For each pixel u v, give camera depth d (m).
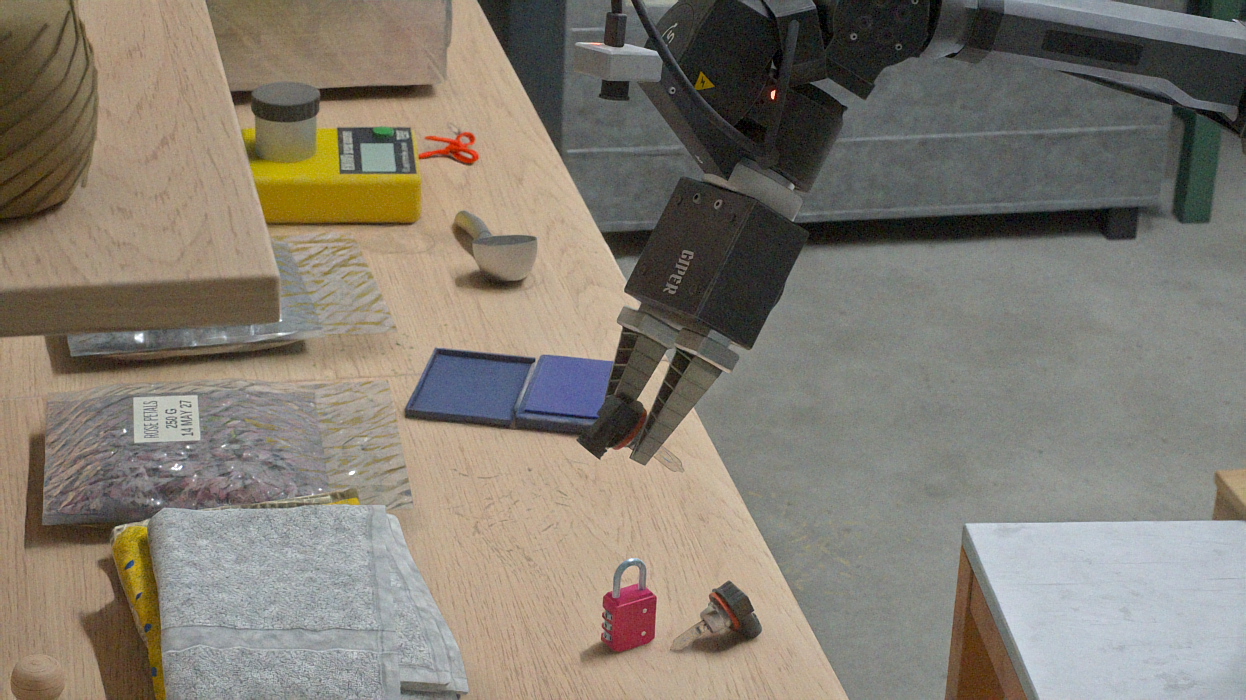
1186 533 1.997
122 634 1.818
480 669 1.798
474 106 2.708
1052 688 1.804
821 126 1.584
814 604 3.621
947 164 4.590
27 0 1.139
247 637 1.724
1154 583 1.931
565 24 4.344
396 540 1.863
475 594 1.882
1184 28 1.620
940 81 4.523
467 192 2.513
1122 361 4.316
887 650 3.526
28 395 2.120
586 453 2.071
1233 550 1.978
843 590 3.656
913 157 4.571
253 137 2.489
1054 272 4.612
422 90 2.742
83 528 1.941
